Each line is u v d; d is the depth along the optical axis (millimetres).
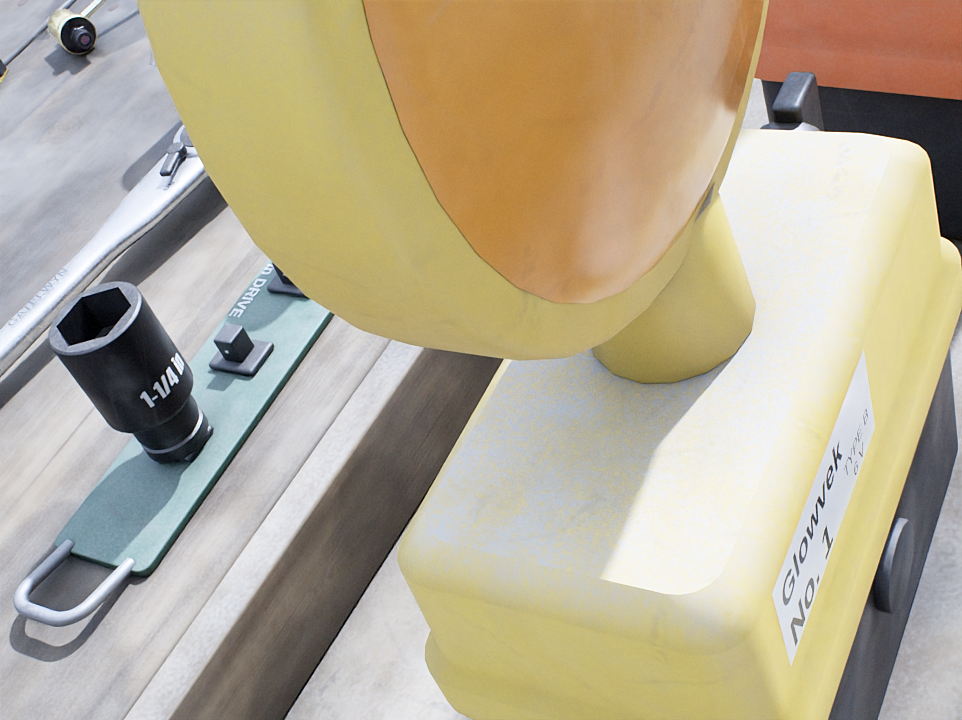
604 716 307
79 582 606
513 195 211
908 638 395
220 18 176
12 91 981
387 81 184
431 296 206
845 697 340
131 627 577
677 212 269
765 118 585
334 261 204
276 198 196
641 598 275
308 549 439
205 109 188
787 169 351
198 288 735
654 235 261
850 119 481
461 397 502
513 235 214
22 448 686
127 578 598
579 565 284
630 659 283
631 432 305
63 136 908
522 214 215
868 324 316
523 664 309
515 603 291
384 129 186
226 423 642
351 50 177
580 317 246
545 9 202
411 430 478
